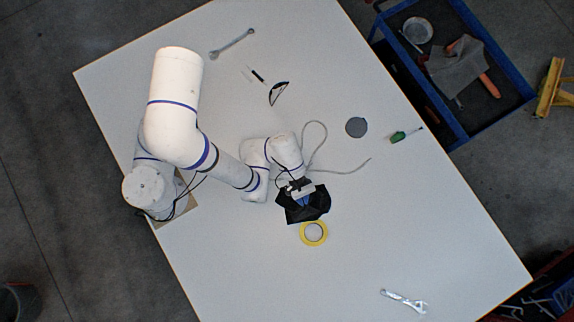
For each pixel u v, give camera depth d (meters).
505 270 1.608
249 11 1.868
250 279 1.586
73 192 2.499
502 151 2.608
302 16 1.866
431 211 1.660
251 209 1.651
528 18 2.849
